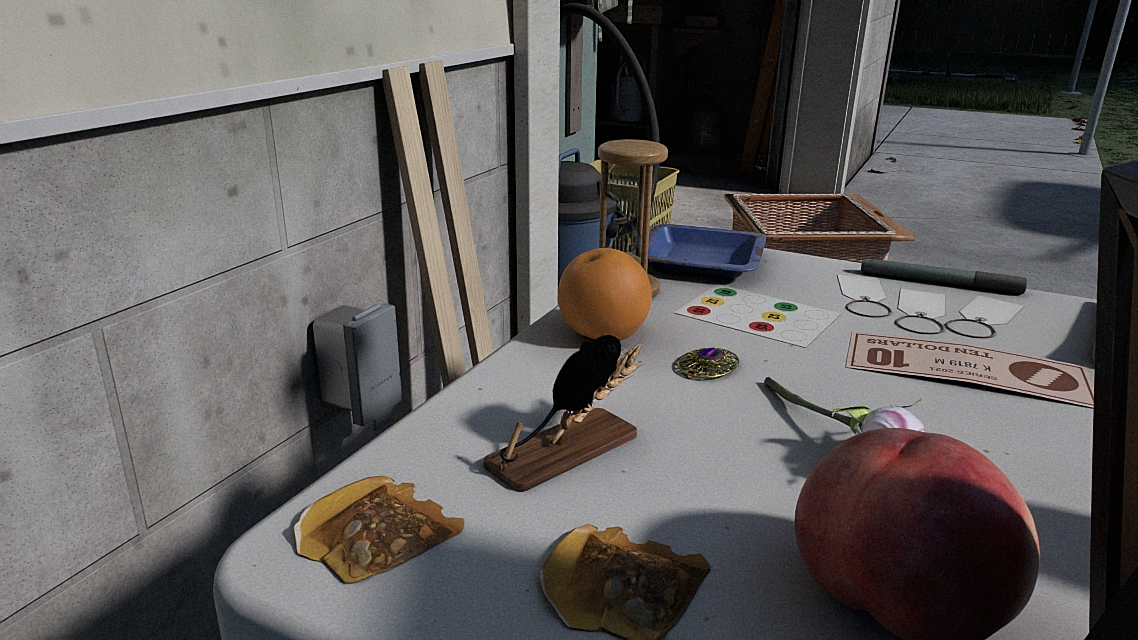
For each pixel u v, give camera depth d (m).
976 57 8.959
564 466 0.466
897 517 0.325
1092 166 4.419
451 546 0.409
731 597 0.379
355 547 0.402
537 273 1.260
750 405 0.540
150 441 0.737
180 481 0.775
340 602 0.373
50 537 0.672
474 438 0.499
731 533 0.421
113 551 0.726
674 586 0.380
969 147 4.842
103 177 0.651
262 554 0.402
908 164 4.440
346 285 0.927
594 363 0.471
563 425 0.483
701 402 0.543
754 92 4.304
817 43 3.578
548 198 1.245
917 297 0.714
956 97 6.124
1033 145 4.900
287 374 0.872
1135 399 0.270
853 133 3.980
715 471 0.471
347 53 0.852
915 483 0.329
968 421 0.526
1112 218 0.262
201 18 0.699
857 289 0.730
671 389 0.559
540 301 1.287
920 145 4.886
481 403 0.538
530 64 1.124
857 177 4.172
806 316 0.674
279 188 0.813
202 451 0.791
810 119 3.699
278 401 0.868
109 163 0.654
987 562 0.314
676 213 3.562
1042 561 0.406
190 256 0.736
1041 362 0.599
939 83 6.742
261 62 0.758
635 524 0.426
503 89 1.139
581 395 0.468
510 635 0.356
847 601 0.357
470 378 0.570
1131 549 0.292
